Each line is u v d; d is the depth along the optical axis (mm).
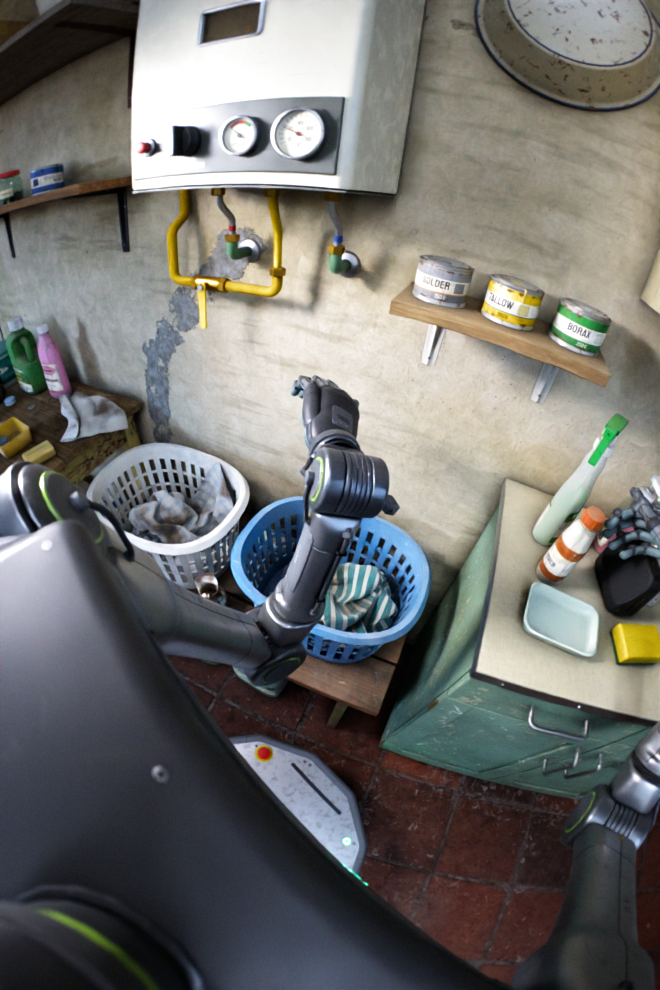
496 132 395
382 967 54
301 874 78
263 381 893
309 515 465
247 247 665
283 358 830
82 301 936
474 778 1047
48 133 575
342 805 792
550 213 448
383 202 541
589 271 479
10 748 85
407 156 473
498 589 585
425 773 1062
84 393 1107
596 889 181
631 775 317
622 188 367
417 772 1064
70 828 73
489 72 326
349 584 915
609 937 110
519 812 946
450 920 682
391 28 242
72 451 906
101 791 85
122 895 62
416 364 722
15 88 435
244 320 801
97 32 312
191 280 695
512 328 496
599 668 485
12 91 445
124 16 281
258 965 53
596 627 516
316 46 242
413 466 883
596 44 190
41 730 94
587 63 219
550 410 664
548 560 578
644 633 495
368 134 338
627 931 116
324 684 857
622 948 93
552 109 332
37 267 907
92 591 136
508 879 771
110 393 1114
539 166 405
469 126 403
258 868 77
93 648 119
